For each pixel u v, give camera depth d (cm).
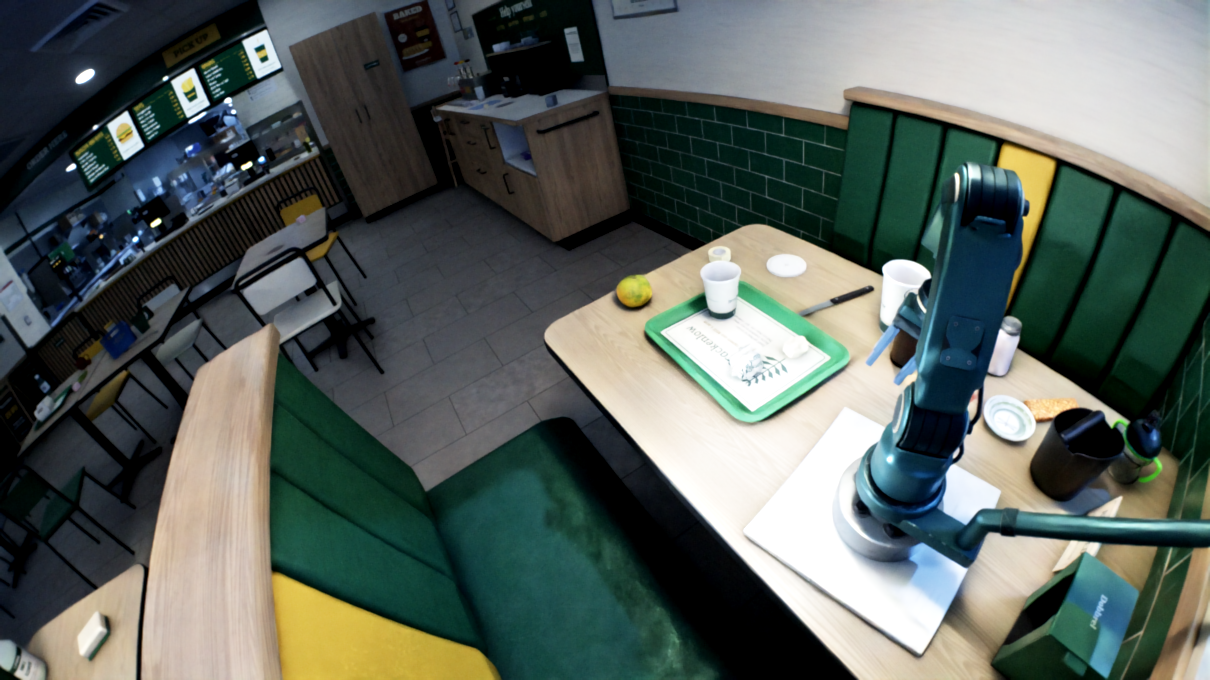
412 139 420.0
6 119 126.8
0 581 150.6
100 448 252.5
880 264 138.1
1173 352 60.5
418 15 391.5
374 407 214.4
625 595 83.1
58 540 179.4
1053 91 72.0
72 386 175.0
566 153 255.5
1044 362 99.0
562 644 78.4
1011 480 53.4
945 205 35.3
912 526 44.9
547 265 283.4
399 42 398.0
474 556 96.2
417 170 439.8
